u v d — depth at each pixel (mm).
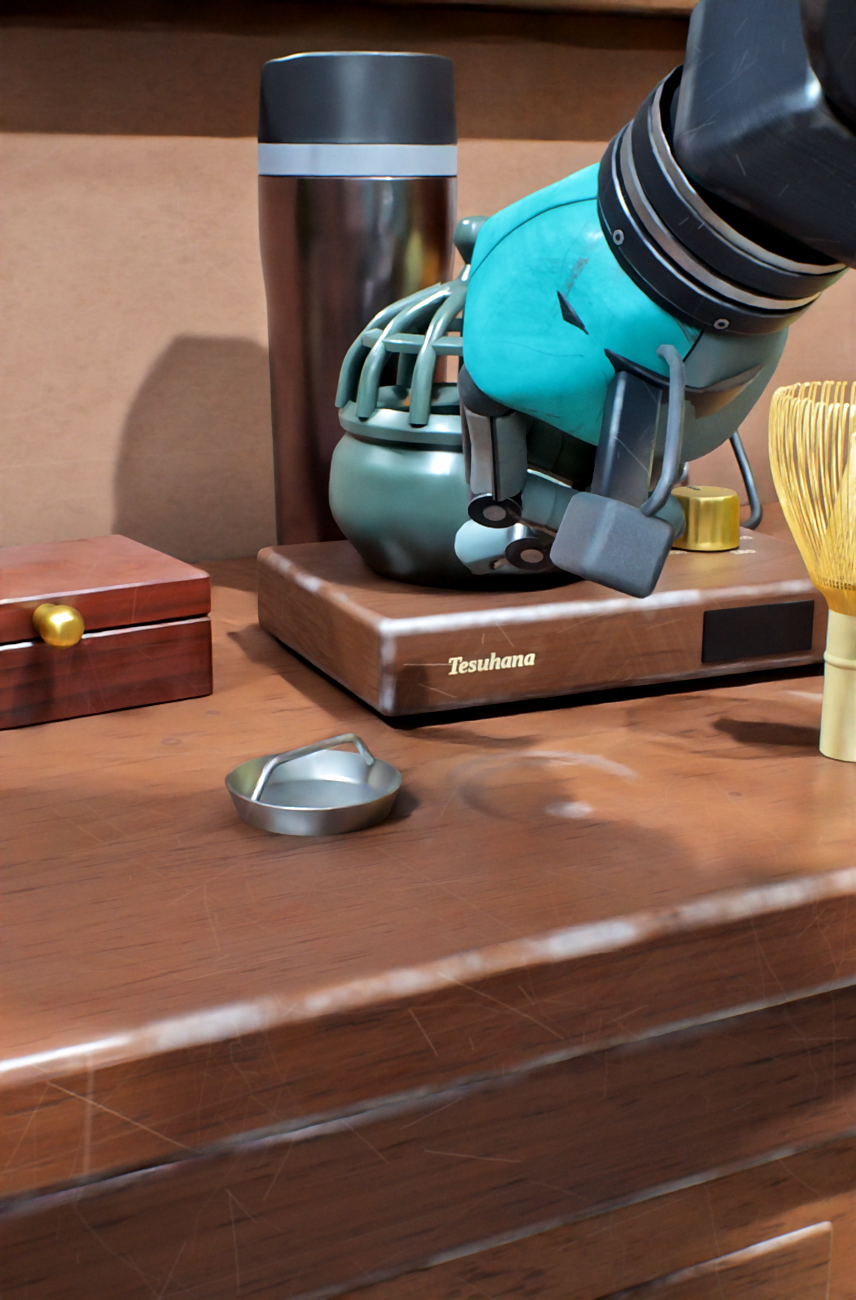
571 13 824
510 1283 468
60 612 550
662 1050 461
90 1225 394
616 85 857
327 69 665
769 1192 505
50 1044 368
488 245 439
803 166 363
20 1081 362
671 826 489
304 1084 394
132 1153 378
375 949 412
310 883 449
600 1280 482
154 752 546
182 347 787
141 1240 401
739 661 612
